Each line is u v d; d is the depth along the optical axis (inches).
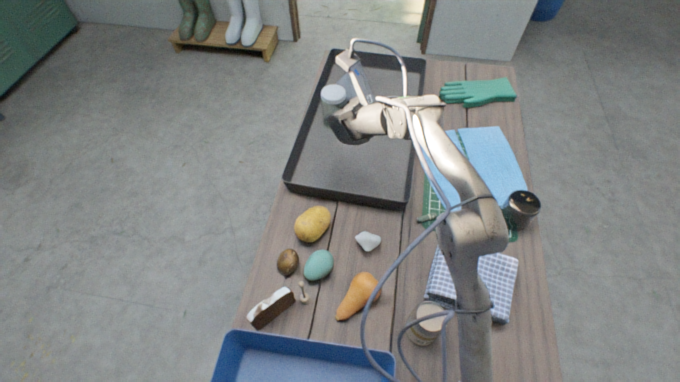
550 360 28.32
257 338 26.68
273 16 102.21
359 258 33.52
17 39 93.51
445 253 18.17
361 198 35.45
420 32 102.64
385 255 33.66
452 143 19.35
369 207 36.72
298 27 105.61
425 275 32.48
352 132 30.48
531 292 31.46
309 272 30.96
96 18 113.63
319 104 45.40
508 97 44.74
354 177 38.79
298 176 38.97
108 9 110.06
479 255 17.29
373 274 32.60
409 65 48.06
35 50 98.61
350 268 32.96
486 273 29.93
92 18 113.90
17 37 93.31
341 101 39.55
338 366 28.19
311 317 30.50
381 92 46.63
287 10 99.94
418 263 33.15
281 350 28.24
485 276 29.79
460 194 18.52
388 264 33.14
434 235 34.79
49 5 100.70
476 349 19.05
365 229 35.26
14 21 92.15
